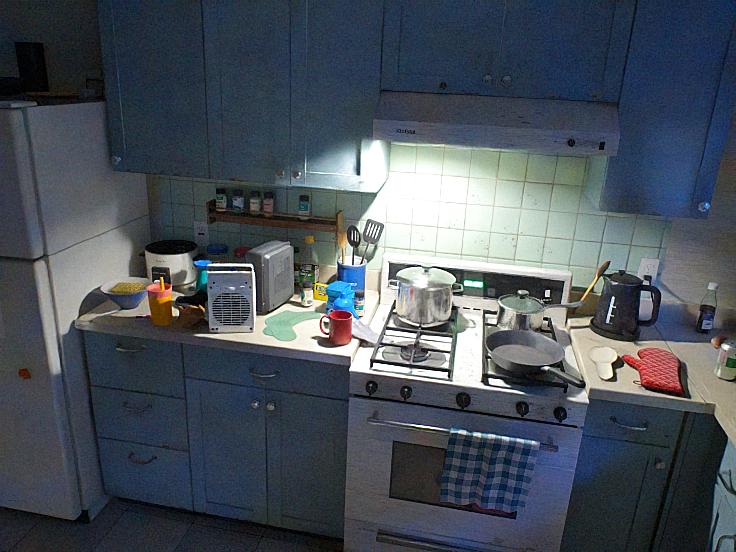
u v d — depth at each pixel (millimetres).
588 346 2076
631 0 1721
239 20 1968
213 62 2023
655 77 1780
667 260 2249
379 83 1937
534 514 1932
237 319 2101
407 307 2154
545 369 1795
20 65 2308
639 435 1851
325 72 1968
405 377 1869
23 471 2224
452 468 1864
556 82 1832
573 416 1804
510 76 1827
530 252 2340
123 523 2388
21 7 2430
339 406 2036
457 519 1998
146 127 2157
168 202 2583
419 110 1871
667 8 1717
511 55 1832
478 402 1853
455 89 1897
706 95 1769
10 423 2156
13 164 1801
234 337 2023
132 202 2416
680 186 1865
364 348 2047
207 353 2073
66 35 2431
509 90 1866
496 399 1837
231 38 1993
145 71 2089
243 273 2000
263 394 2083
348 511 2080
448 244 2395
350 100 1981
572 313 2340
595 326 2197
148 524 2389
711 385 1846
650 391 1794
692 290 2266
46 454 2171
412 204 2371
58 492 2223
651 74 1780
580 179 2213
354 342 2026
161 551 2261
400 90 1932
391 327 2140
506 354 1960
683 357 2025
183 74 2066
